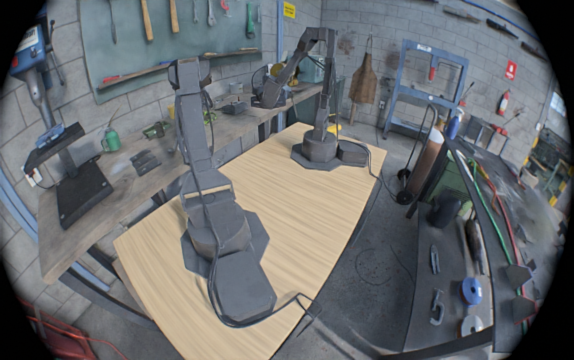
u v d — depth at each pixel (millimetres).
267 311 287
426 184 1264
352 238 1386
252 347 238
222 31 1194
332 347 770
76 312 617
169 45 899
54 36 304
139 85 847
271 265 373
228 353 225
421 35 1940
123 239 387
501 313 182
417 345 547
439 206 1061
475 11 1167
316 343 797
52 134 285
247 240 392
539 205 421
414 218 1506
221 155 868
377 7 2034
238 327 248
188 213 314
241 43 1419
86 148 686
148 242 393
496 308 200
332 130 2194
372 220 1521
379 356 680
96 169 555
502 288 232
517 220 394
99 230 392
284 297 317
